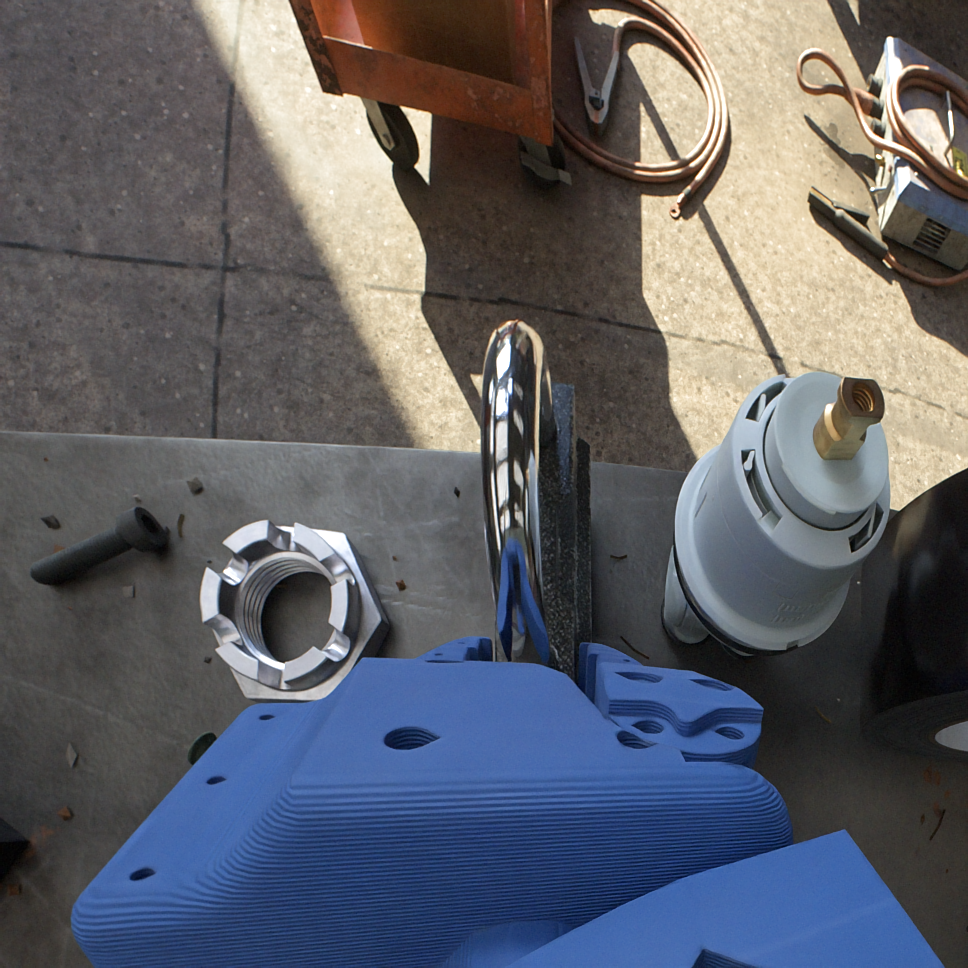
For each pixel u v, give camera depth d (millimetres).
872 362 1172
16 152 603
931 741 173
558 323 923
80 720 117
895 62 1041
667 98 977
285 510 133
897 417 1199
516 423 73
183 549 124
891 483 1195
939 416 1244
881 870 207
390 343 821
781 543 92
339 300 787
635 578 171
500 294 883
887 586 134
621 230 956
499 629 90
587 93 895
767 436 88
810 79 1097
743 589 109
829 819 198
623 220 957
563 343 928
